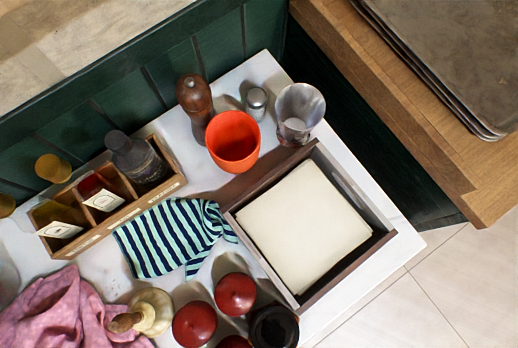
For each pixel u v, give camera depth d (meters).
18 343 0.523
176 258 0.610
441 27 0.583
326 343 1.423
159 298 0.586
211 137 0.567
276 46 0.760
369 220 0.607
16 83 0.438
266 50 0.717
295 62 0.775
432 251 1.509
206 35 0.585
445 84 0.542
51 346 0.541
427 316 1.446
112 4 0.426
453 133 0.568
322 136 0.673
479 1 0.595
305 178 0.602
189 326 0.523
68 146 0.604
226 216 0.567
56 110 0.504
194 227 0.624
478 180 0.503
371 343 1.423
